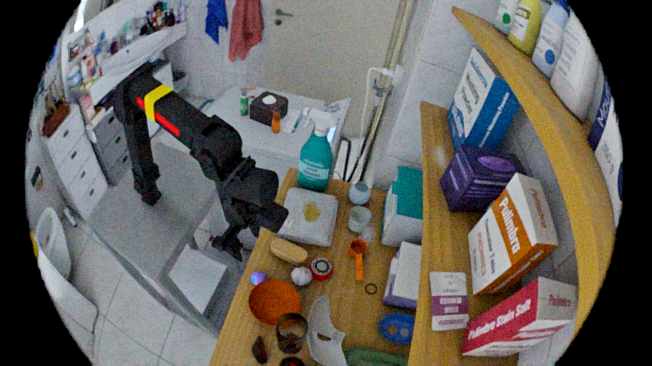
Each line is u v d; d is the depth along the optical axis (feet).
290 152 3.441
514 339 0.656
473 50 1.594
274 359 1.811
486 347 0.750
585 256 0.278
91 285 3.921
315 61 6.646
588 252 0.271
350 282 2.371
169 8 6.340
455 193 1.353
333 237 2.663
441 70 2.122
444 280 1.113
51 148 3.201
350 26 5.878
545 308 0.554
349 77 6.862
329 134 3.603
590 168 0.410
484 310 1.021
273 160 3.547
